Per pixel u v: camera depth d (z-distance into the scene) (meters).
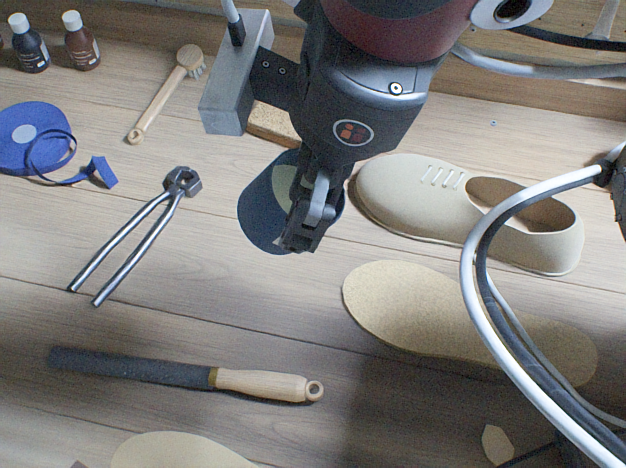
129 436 0.802
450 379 0.826
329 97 0.404
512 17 0.387
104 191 0.974
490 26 0.388
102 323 0.873
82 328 0.871
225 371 0.814
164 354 0.851
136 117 1.040
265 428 0.802
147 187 0.976
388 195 0.907
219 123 0.471
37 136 0.974
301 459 0.784
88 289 0.898
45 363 0.849
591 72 0.418
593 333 0.851
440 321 0.854
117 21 1.085
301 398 0.798
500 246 0.886
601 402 0.808
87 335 0.866
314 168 0.502
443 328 0.849
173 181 0.957
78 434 0.804
